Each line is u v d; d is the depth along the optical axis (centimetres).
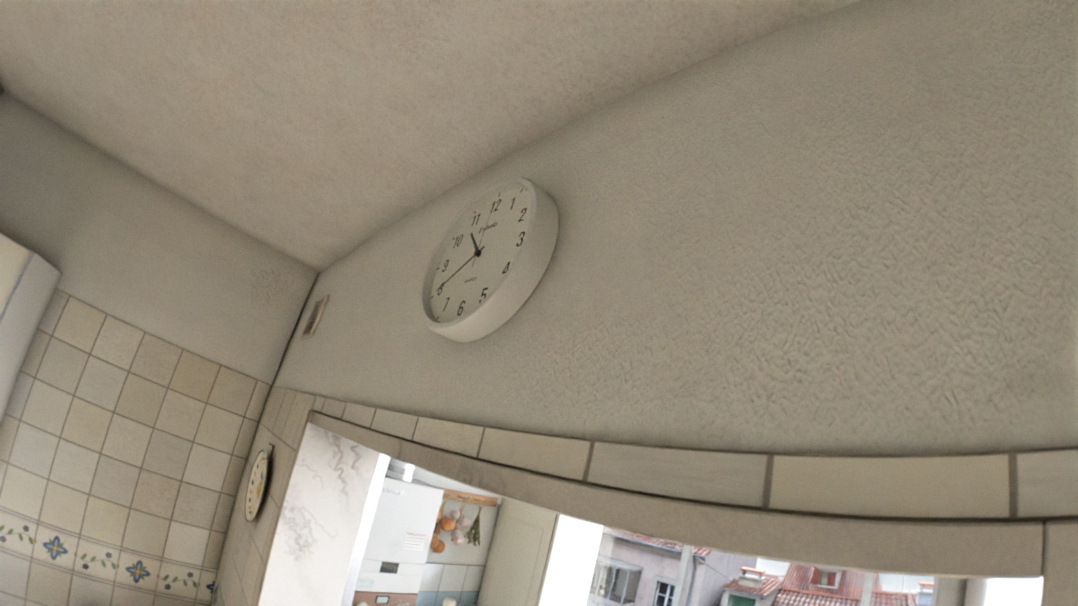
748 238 32.8
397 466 156.6
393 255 95.1
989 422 15.5
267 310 139.8
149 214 108.8
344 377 84.3
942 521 15.1
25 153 73.7
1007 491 13.1
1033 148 16.9
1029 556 10.6
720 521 23.6
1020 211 17.1
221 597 95.6
